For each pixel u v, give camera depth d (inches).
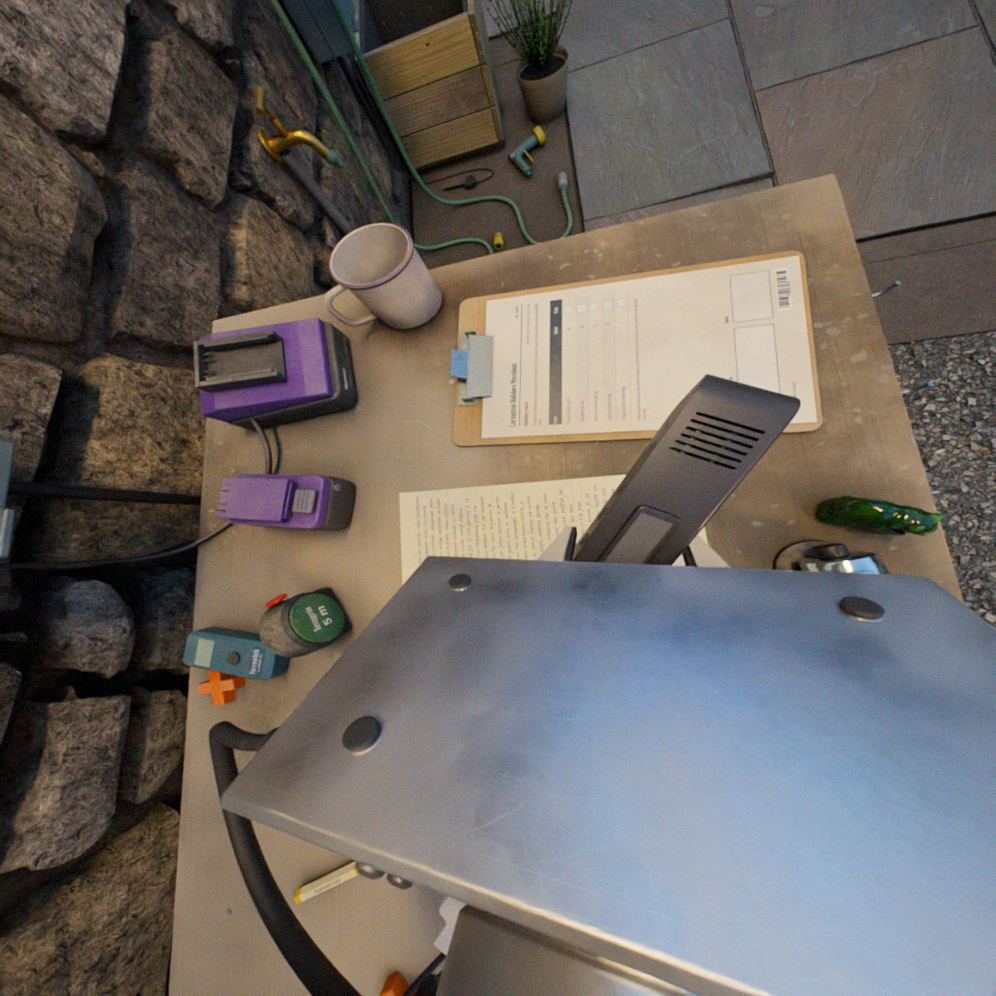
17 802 13.93
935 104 41.29
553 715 2.25
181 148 22.56
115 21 19.76
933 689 2.06
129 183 19.92
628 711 2.20
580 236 14.90
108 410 17.41
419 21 47.55
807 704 2.08
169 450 19.66
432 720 2.34
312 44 36.14
